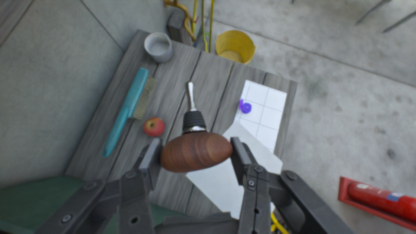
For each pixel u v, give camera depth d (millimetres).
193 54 514
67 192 339
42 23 285
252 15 1596
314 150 1352
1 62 250
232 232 57
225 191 434
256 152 461
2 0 101
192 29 861
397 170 1364
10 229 219
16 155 313
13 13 108
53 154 392
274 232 1238
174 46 515
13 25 110
